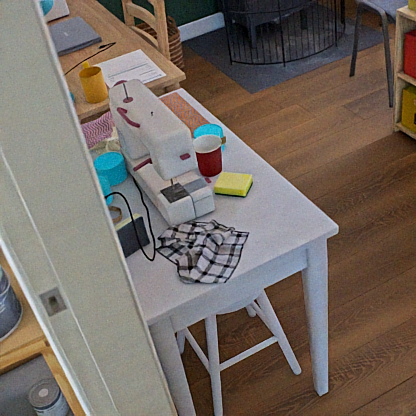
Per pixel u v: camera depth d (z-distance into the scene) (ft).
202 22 14.108
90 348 3.695
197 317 5.011
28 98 2.706
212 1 13.992
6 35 2.520
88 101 7.283
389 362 6.736
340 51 12.497
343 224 8.559
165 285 4.813
